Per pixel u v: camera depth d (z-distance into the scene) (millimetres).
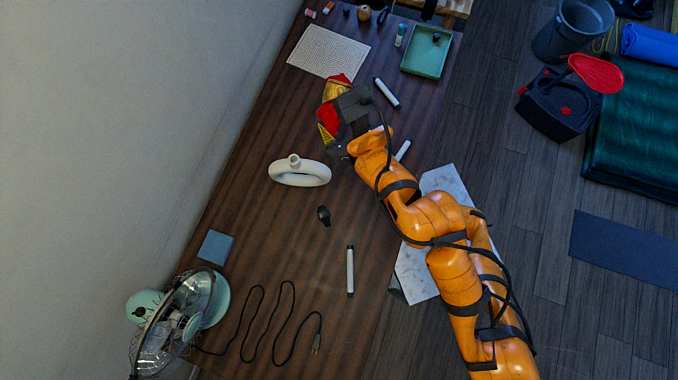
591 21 1835
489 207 1739
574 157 1803
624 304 1580
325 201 1024
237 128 1106
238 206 1029
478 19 2090
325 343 907
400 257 1116
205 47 789
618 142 1770
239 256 984
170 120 753
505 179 1780
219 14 799
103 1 504
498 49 2021
